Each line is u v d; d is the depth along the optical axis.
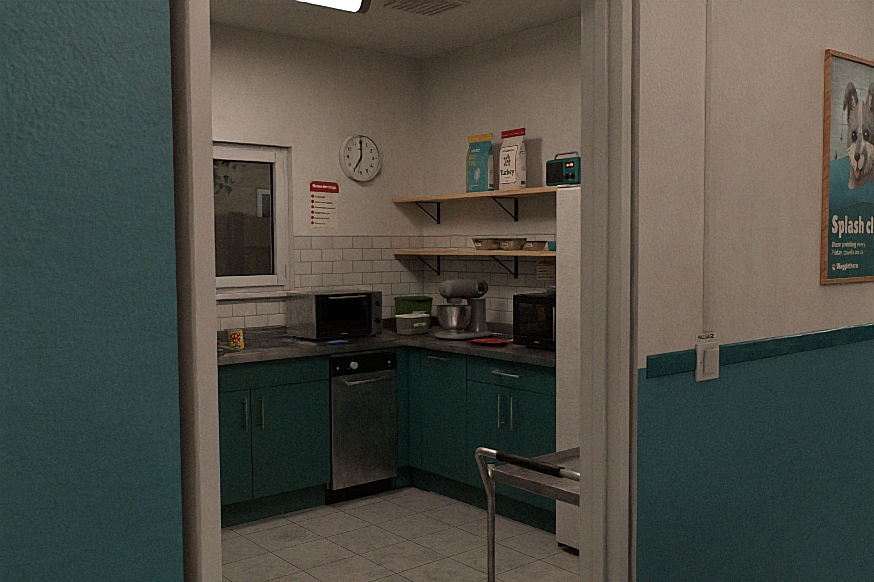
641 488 1.814
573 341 3.903
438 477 4.924
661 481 1.859
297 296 4.935
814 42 2.208
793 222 2.177
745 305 2.047
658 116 1.798
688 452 1.920
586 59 1.786
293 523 4.458
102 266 1.077
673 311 1.861
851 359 2.417
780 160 2.123
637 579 1.818
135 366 1.109
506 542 4.155
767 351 2.110
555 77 4.785
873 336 2.489
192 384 1.179
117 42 1.077
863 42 2.383
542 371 4.159
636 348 1.788
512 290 5.116
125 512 1.109
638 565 1.818
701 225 1.916
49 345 1.040
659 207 1.814
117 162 1.084
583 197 1.809
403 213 5.656
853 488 2.459
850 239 2.364
